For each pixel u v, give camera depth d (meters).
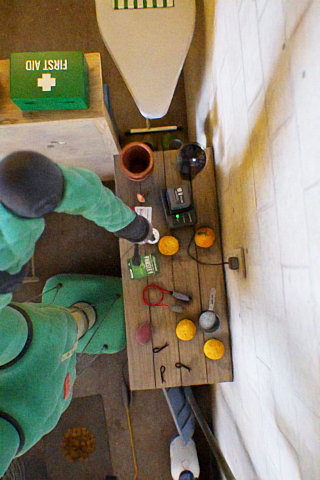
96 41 2.080
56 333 0.866
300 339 0.575
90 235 2.019
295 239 0.563
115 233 0.795
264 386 0.819
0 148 1.360
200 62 1.394
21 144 1.336
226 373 1.196
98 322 1.814
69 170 0.513
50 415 0.850
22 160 0.441
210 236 1.161
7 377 0.801
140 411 1.969
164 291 1.209
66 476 1.943
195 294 1.209
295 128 0.529
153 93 1.165
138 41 1.174
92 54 1.046
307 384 0.560
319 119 0.452
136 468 1.944
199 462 1.935
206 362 1.198
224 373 1.196
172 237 1.197
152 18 1.178
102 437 1.956
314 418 0.543
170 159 1.234
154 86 1.166
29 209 0.454
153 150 1.739
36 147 1.382
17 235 0.486
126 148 1.082
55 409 0.868
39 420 0.821
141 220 0.828
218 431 1.742
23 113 1.036
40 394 0.821
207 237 1.160
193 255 1.216
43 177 0.446
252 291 0.861
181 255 1.216
